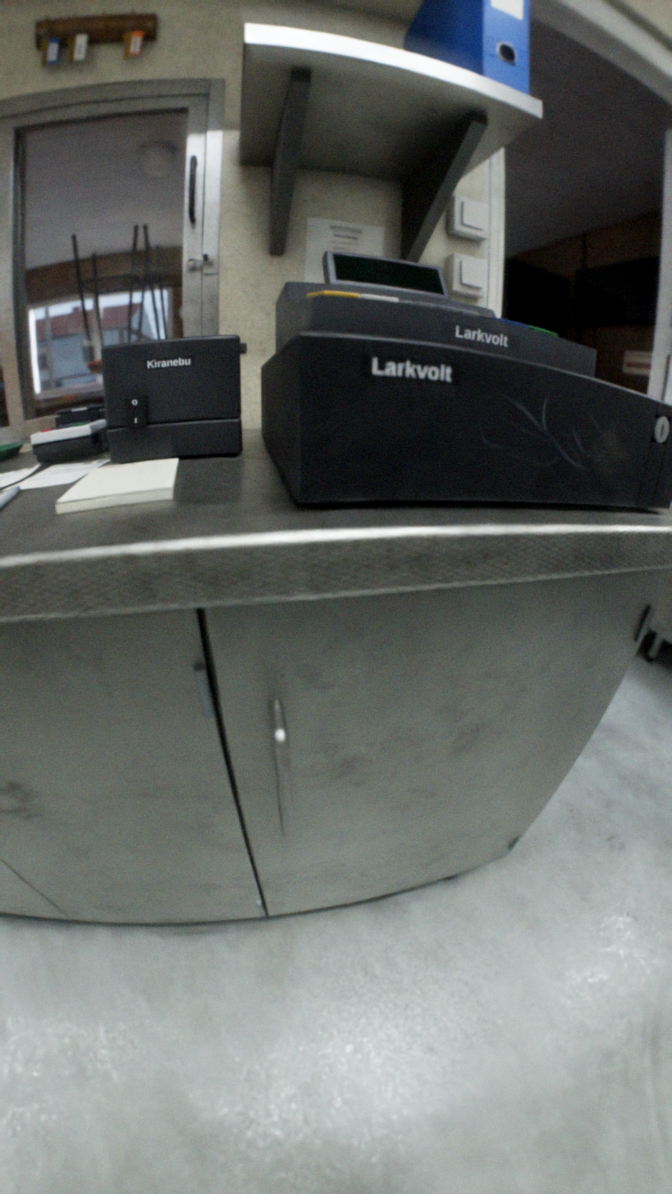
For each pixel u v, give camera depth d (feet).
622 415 0.744
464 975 1.620
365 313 0.730
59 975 1.443
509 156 3.979
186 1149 0.792
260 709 0.904
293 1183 0.706
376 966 1.725
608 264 5.505
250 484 0.928
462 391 0.666
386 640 0.877
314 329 0.735
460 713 1.065
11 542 0.608
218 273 1.851
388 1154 0.806
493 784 1.345
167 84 1.157
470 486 0.763
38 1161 0.618
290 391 0.716
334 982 1.642
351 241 1.867
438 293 1.242
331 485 0.711
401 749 1.088
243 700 0.881
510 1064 1.110
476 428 0.706
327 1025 1.410
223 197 1.611
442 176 1.317
